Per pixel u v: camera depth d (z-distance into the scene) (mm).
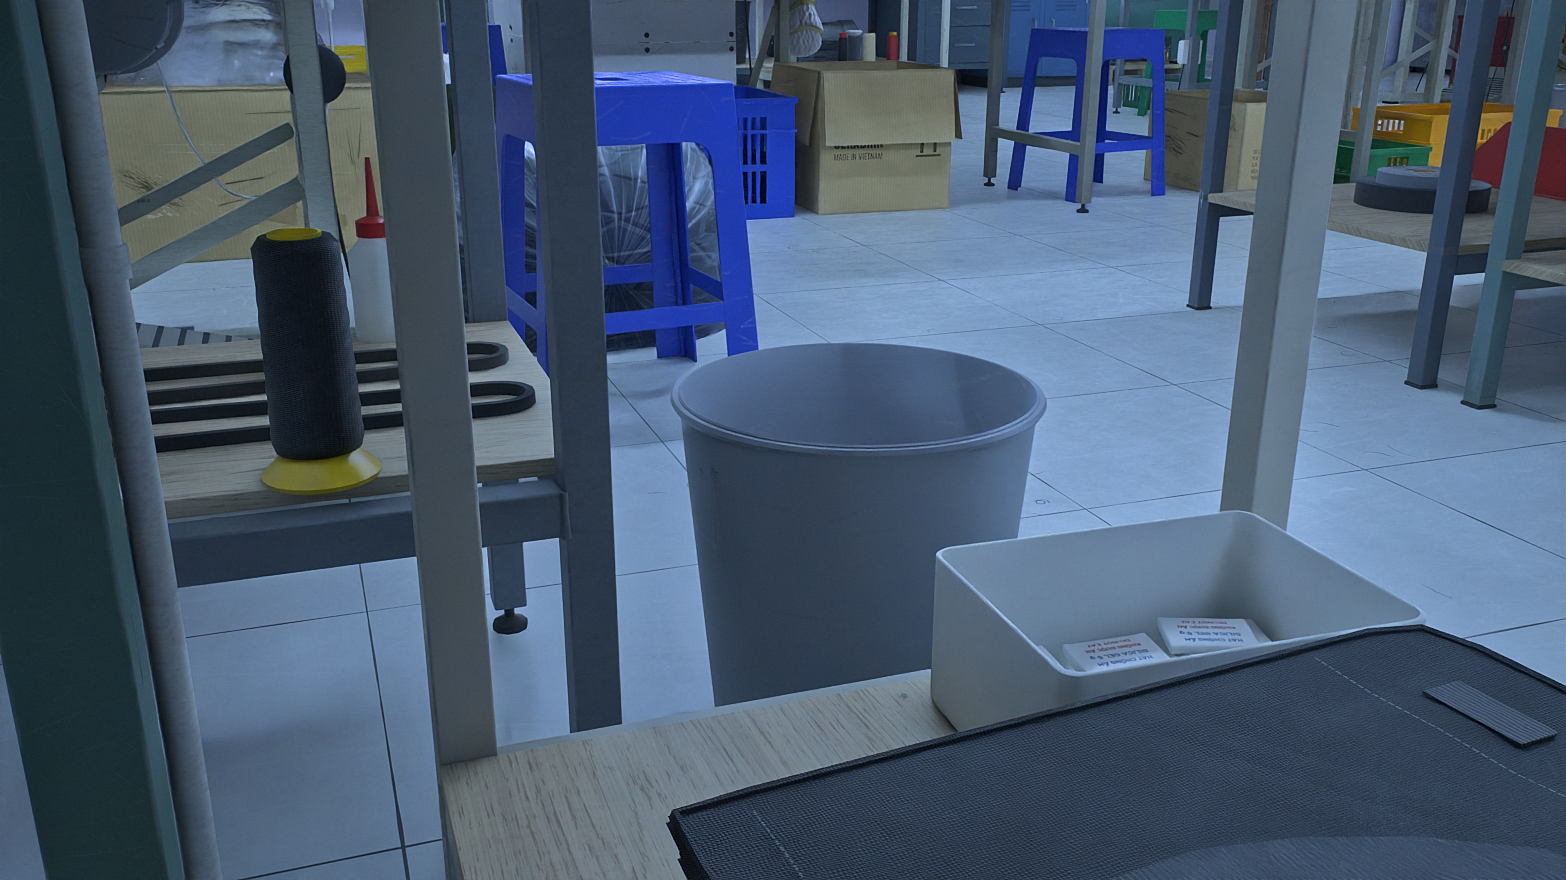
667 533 1502
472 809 657
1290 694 564
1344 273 2837
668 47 3657
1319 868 450
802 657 932
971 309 2525
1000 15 3870
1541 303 2574
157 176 2838
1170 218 3488
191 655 1231
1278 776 510
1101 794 499
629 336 2247
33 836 973
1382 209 2274
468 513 659
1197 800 496
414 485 647
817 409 1113
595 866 615
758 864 462
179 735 626
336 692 1167
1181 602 793
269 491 788
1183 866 449
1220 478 1672
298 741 1092
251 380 967
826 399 1112
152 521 594
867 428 1119
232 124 2857
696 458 940
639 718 1126
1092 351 2241
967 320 2444
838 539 888
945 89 3514
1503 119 4073
